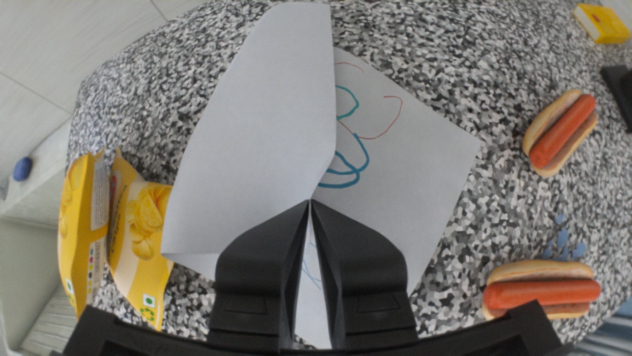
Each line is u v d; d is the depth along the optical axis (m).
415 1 0.236
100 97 0.268
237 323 0.060
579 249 0.152
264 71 0.166
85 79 0.290
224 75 0.170
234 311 0.063
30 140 0.332
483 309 0.142
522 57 0.206
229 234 0.145
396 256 0.072
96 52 0.265
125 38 0.273
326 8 0.202
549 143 0.146
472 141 0.191
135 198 0.163
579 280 0.121
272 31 0.183
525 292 0.126
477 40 0.216
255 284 0.068
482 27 0.220
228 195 0.147
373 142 0.175
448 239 0.177
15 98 0.227
